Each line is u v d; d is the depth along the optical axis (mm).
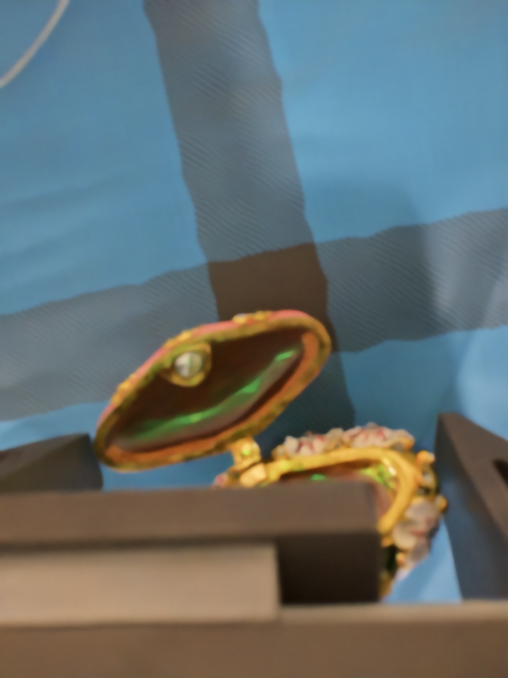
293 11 120
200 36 122
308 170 122
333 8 120
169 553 56
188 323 126
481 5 117
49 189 127
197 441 121
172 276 125
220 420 122
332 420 125
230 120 123
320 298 123
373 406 124
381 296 122
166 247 125
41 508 60
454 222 120
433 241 121
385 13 119
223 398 122
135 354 127
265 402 120
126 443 121
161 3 122
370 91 120
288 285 124
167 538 55
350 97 120
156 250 125
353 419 124
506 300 120
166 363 108
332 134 121
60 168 126
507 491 89
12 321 129
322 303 123
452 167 120
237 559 54
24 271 128
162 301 126
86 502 60
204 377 110
